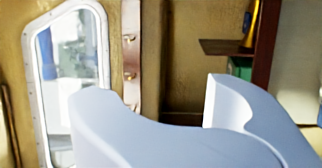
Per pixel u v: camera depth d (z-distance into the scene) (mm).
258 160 108
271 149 115
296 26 1194
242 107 151
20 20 980
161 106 1396
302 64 1249
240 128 154
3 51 1007
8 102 1055
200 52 1510
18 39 1001
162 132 122
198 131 123
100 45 1042
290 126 127
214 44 1286
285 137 120
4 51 1008
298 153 112
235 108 159
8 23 977
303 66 1252
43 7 975
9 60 1020
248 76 1200
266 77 1168
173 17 1446
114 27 1031
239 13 1405
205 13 1428
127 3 998
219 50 1189
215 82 176
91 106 145
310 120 1339
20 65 1033
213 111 183
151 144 115
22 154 1156
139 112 1139
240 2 1384
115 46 1054
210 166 105
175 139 118
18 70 1038
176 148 113
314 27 1194
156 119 1187
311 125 1488
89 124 127
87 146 123
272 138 119
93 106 145
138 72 1082
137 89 1106
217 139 118
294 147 115
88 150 124
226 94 166
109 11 1009
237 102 157
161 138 118
